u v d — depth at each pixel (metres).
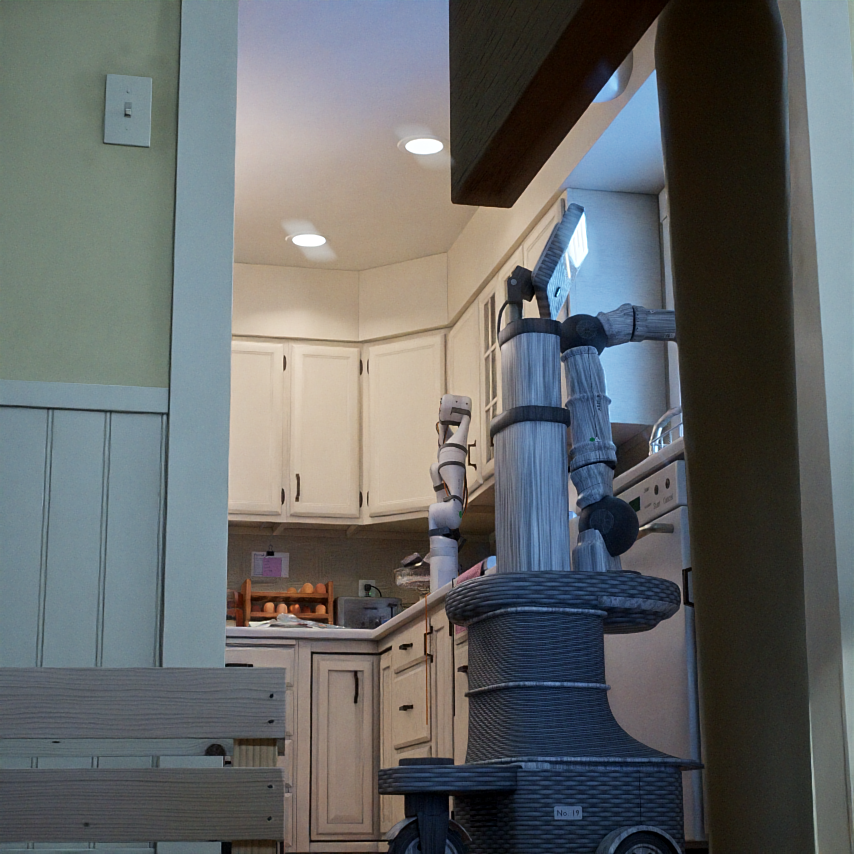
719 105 0.783
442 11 4.930
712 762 0.733
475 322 6.423
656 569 3.563
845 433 2.744
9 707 1.601
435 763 3.026
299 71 5.303
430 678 5.609
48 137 2.578
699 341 0.769
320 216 6.516
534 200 5.698
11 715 1.599
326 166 6.041
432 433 6.795
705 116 0.785
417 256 6.963
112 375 2.515
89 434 2.487
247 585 6.859
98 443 2.487
